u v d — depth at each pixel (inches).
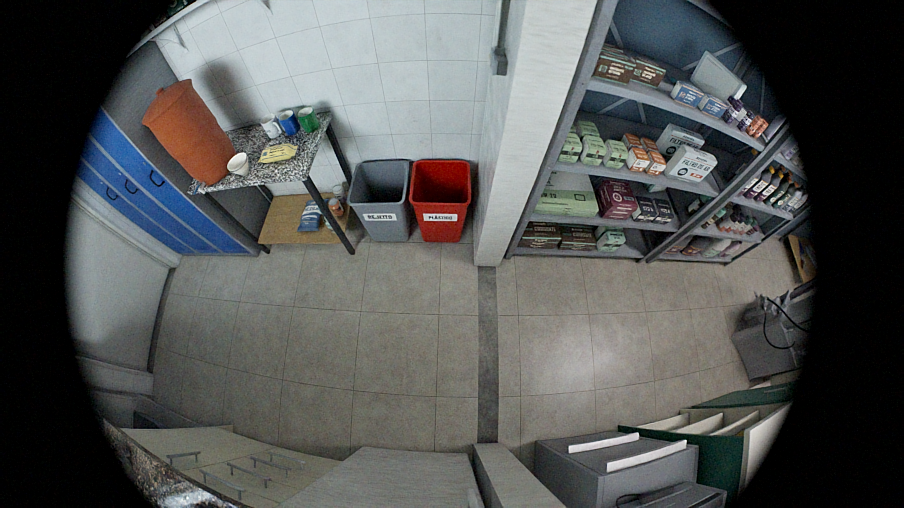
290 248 68.06
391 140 52.42
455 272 64.59
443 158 57.08
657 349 55.25
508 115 27.15
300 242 61.57
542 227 58.89
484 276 64.07
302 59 34.28
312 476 32.93
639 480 23.56
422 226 60.29
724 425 33.08
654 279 62.64
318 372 55.61
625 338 56.95
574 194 48.26
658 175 36.17
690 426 34.77
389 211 54.59
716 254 58.89
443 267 65.14
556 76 21.94
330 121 47.13
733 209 44.63
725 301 58.83
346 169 58.00
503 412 52.01
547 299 61.51
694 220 43.78
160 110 22.58
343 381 54.94
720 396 44.79
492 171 38.08
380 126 48.98
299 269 65.58
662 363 53.74
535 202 44.53
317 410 52.23
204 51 27.84
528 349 57.14
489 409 52.38
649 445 31.74
